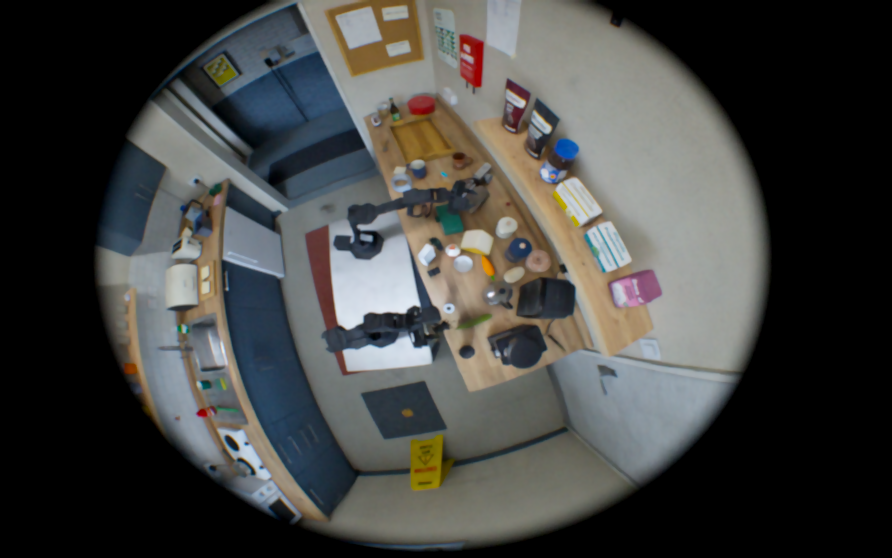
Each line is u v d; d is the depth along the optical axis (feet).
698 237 0.963
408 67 3.951
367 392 5.717
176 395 2.446
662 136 0.929
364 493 3.486
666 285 1.391
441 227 3.850
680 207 1.054
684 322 1.203
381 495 3.389
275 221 7.750
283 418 3.846
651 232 1.434
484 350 3.212
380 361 3.743
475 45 2.052
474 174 3.793
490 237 3.564
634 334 1.616
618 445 2.146
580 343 3.077
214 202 4.637
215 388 3.174
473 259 3.643
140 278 2.742
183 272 3.697
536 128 1.884
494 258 3.619
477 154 4.273
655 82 0.688
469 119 4.070
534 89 1.921
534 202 2.121
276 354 4.999
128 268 2.413
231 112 6.782
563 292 2.395
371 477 4.400
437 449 4.511
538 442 4.551
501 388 5.494
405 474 4.470
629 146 1.278
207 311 3.738
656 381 1.545
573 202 1.837
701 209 0.871
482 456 4.722
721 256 0.784
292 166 8.556
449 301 3.480
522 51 1.608
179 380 2.787
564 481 2.508
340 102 9.267
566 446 3.845
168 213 4.003
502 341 2.618
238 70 4.903
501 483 3.215
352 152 8.391
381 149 4.526
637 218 1.546
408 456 4.960
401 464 4.859
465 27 2.031
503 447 4.844
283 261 7.196
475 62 2.367
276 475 2.456
